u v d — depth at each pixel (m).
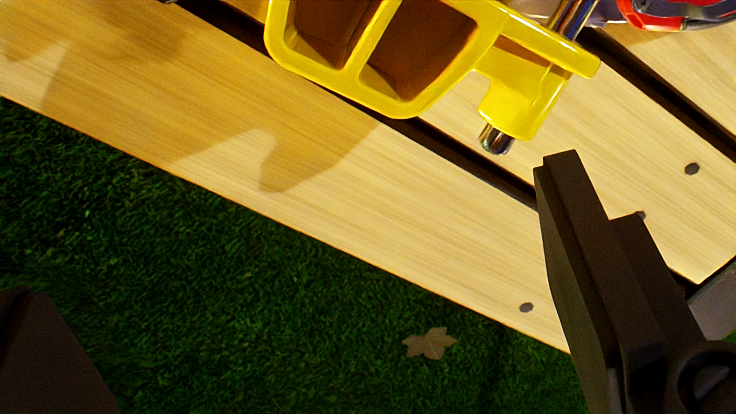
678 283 0.430
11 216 1.171
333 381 1.537
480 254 0.377
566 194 0.106
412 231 0.359
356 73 0.228
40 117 1.098
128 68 0.284
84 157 1.148
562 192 0.107
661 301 0.099
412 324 1.497
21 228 1.190
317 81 0.225
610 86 0.338
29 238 1.204
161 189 1.209
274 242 1.314
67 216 1.196
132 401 1.450
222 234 1.284
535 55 0.253
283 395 1.537
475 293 0.392
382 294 1.439
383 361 1.531
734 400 0.081
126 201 1.201
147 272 1.293
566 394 1.744
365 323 1.466
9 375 0.089
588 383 0.105
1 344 0.091
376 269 1.392
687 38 0.333
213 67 0.291
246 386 1.499
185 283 1.324
